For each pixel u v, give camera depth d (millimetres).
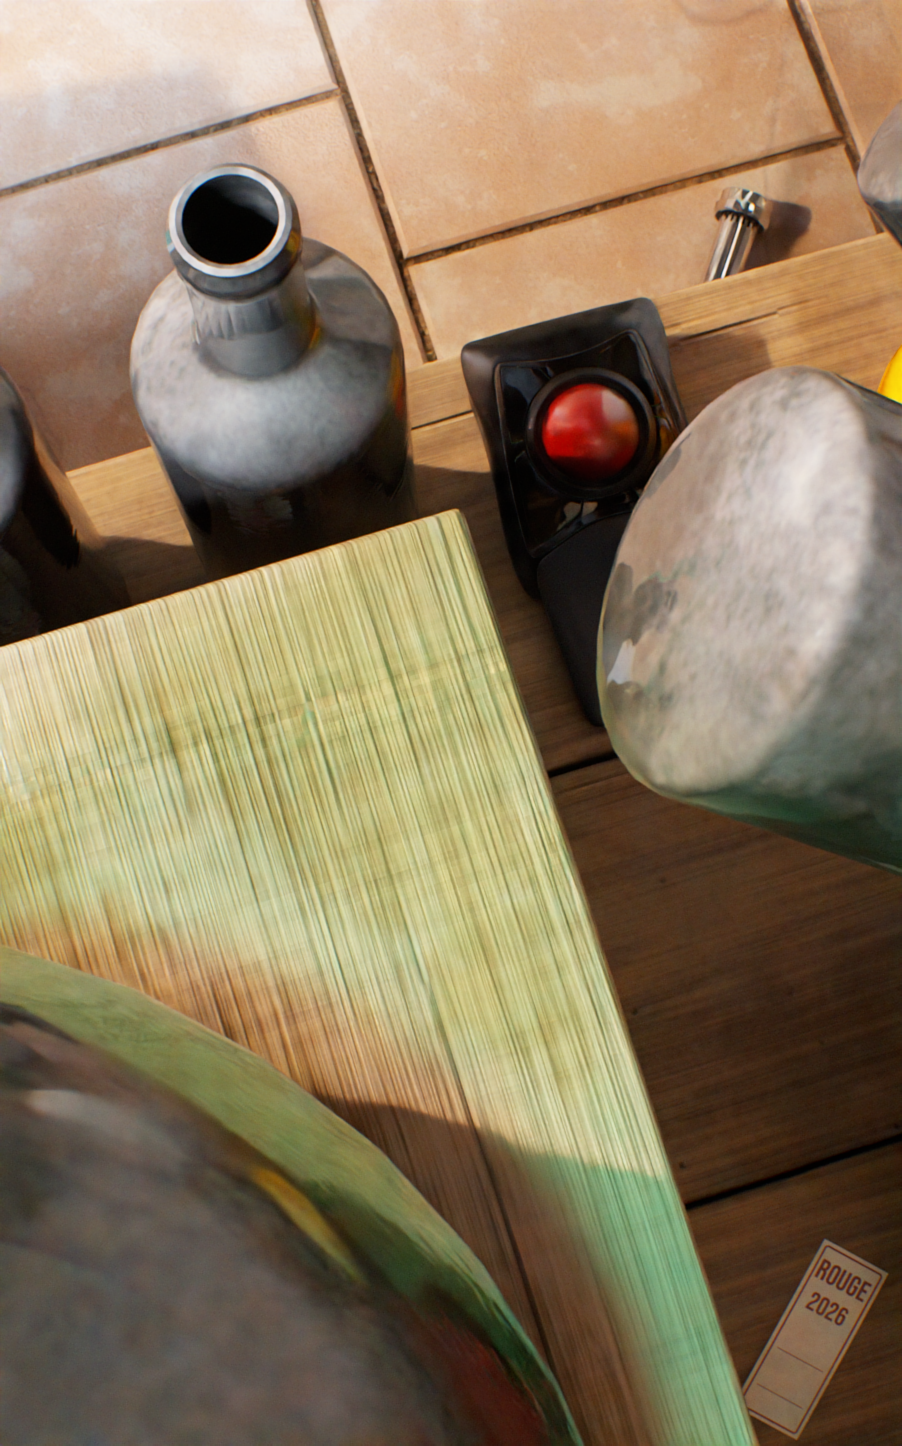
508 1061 535
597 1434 520
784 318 878
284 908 541
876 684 378
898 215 526
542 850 543
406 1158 531
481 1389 336
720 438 412
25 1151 303
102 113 1806
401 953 539
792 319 878
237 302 580
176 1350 291
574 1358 523
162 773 547
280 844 544
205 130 1809
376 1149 398
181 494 700
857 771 387
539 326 853
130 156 1806
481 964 539
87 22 1820
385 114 1803
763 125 1797
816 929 839
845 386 392
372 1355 310
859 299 879
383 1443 301
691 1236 528
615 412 834
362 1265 327
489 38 1812
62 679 551
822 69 1811
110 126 1804
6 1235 292
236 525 697
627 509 849
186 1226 305
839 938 839
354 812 545
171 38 1816
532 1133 532
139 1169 309
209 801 546
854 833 403
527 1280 526
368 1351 310
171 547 866
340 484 672
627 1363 523
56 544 711
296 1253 315
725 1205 823
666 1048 833
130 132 1803
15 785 547
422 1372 318
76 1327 287
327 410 649
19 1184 298
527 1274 527
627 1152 531
